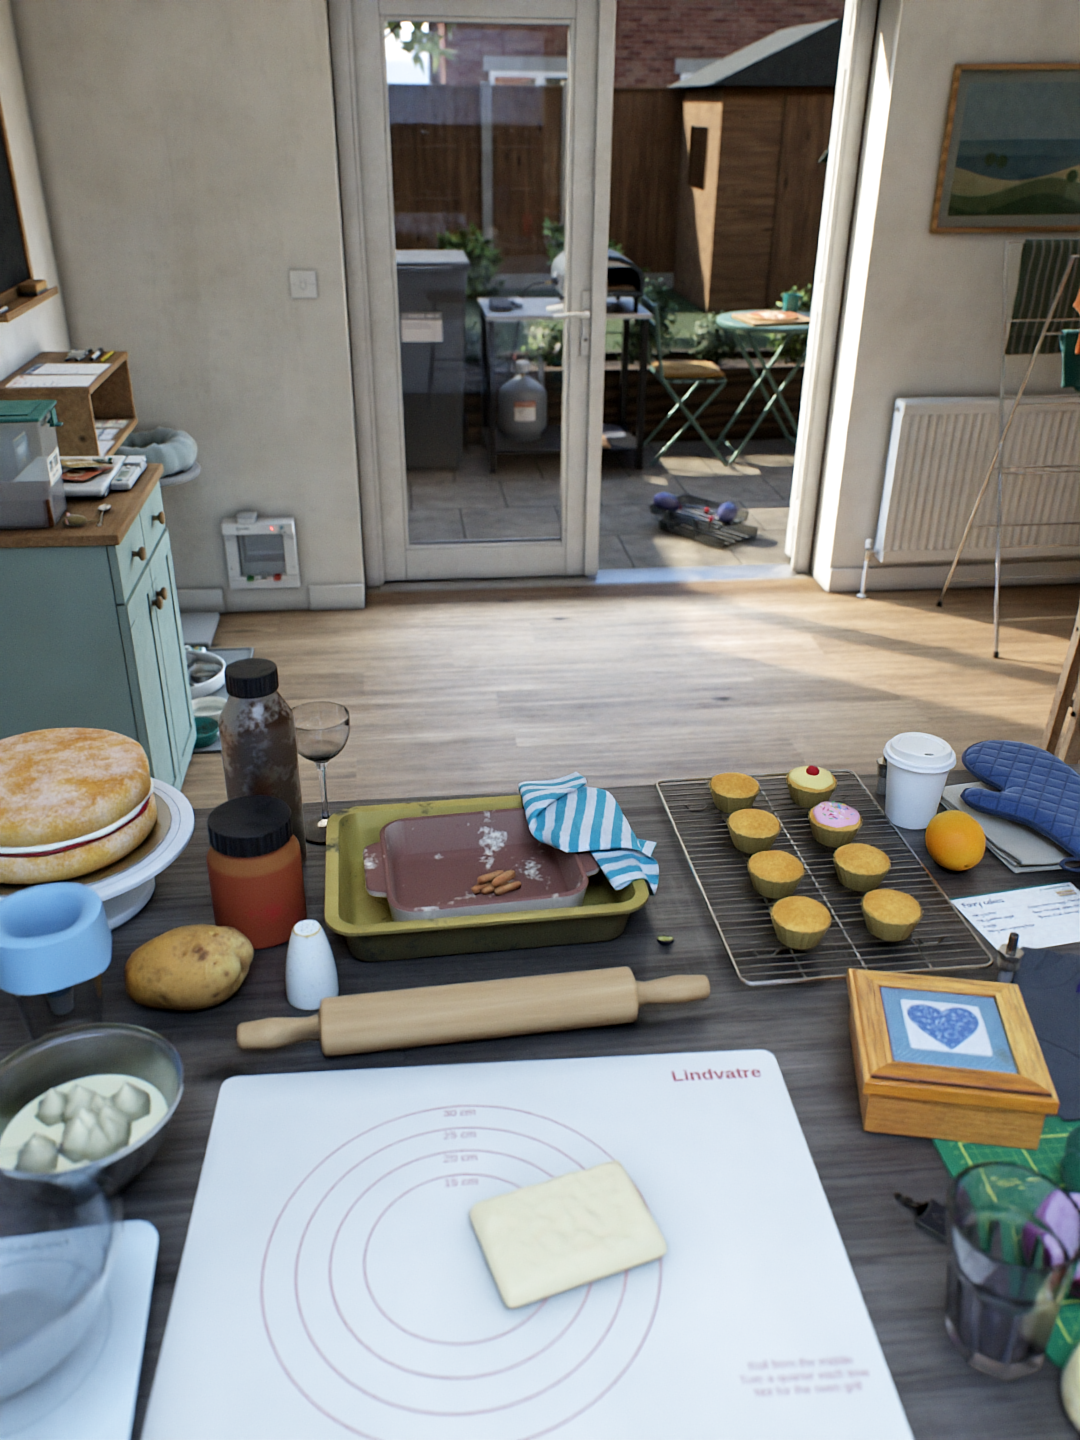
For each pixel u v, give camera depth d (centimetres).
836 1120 104.2
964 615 451.4
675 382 613.9
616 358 710.5
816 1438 79.6
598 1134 102.3
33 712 275.4
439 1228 93.7
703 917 129.9
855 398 439.4
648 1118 103.9
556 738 360.7
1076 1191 95.7
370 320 429.8
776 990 119.3
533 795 138.4
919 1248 92.8
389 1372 83.3
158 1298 88.4
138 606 277.9
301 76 373.9
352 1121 103.4
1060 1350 85.3
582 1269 88.5
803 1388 82.6
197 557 437.7
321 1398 81.6
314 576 446.0
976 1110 100.2
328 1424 80.1
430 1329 86.1
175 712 314.9
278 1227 93.7
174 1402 81.4
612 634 432.4
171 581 317.6
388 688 390.6
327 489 431.9
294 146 382.1
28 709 274.9
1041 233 421.0
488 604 457.4
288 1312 87.3
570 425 454.9
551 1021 111.1
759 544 523.3
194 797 328.1
